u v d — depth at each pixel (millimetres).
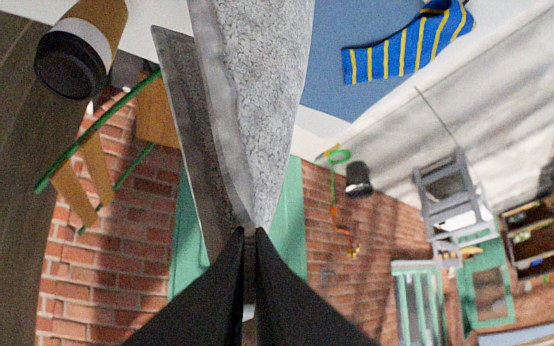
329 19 226
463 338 3210
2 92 280
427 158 1956
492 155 1891
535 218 3385
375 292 1986
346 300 1735
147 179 1159
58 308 716
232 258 62
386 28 230
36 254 592
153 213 1123
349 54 260
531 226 3200
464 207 1635
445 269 3383
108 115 472
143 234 1061
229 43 93
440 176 1863
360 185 1868
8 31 240
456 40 229
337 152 1853
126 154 1124
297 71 119
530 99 1177
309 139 1714
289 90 111
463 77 1127
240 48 96
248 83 95
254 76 98
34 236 567
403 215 2825
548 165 2072
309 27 142
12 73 297
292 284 52
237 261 62
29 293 529
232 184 81
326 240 1812
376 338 1805
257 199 92
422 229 3124
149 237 1075
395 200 2804
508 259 3725
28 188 489
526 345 2846
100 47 147
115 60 1018
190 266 1153
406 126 1564
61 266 780
